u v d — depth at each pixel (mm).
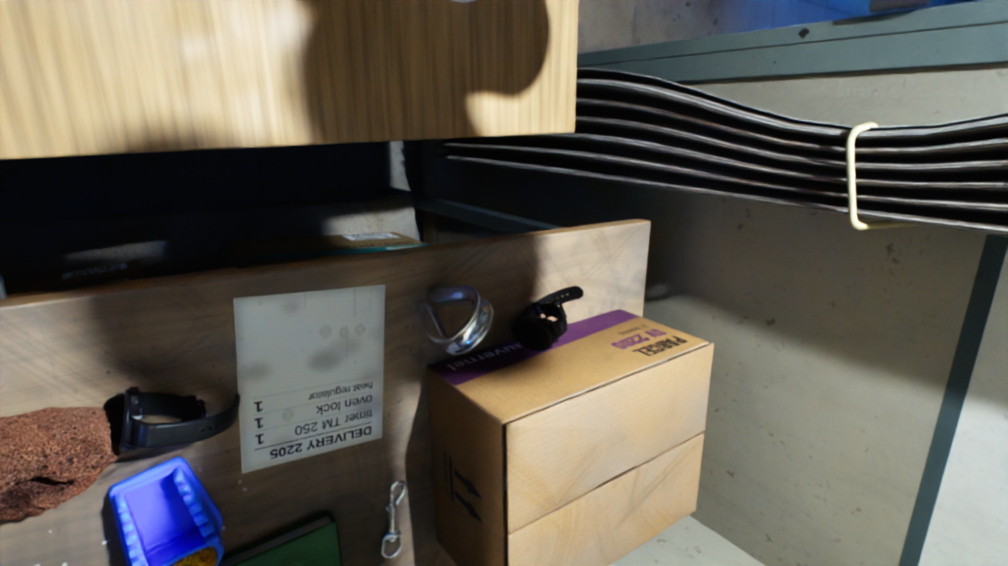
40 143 461
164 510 508
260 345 528
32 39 443
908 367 630
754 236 757
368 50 596
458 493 635
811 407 729
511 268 682
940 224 523
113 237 976
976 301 571
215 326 502
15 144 453
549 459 565
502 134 719
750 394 800
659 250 894
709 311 835
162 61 495
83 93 469
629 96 851
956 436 603
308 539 585
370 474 636
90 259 965
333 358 574
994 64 532
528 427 536
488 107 697
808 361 723
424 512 697
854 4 2568
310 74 568
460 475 620
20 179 1052
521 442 535
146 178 1166
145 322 469
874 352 657
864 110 627
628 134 856
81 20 457
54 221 938
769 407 778
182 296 480
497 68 691
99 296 446
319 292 548
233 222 1082
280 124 564
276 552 567
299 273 534
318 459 594
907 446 644
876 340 653
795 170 636
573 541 622
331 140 597
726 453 849
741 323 794
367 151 1423
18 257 909
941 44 557
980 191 518
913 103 588
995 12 521
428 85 645
